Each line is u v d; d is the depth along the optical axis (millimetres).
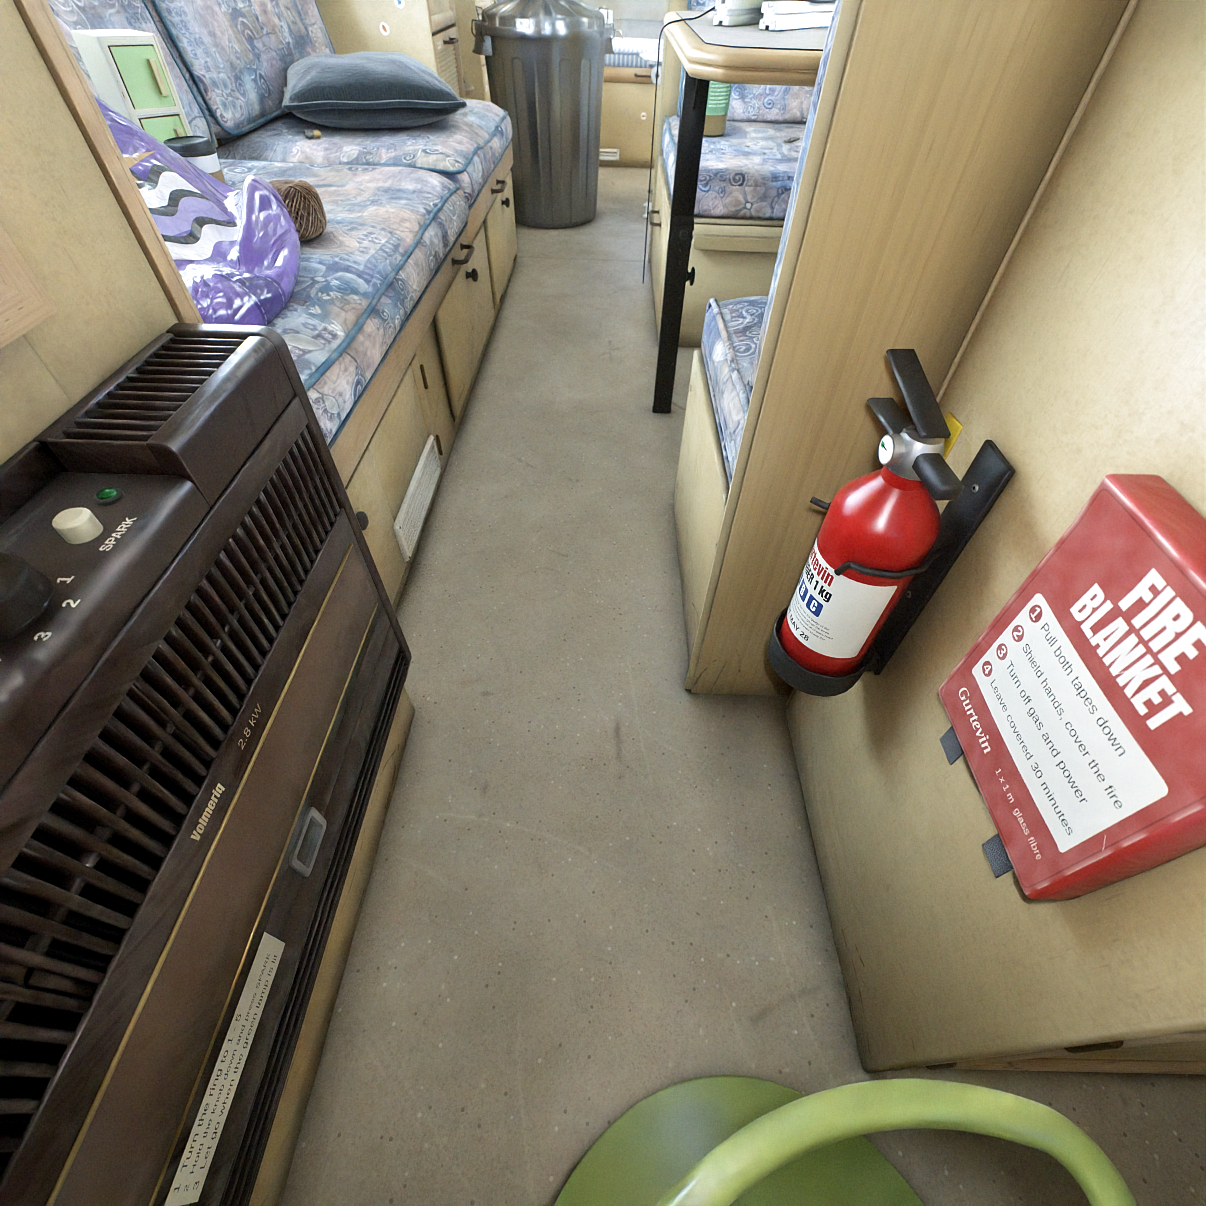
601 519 1177
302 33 1522
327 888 559
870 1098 258
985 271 447
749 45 727
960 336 485
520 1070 594
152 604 330
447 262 1182
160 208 661
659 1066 600
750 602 741
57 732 274
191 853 368
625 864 732
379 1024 617
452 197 1164
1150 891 295
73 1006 288
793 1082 594
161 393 384
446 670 921
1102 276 335
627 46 2862
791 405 534
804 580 514
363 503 811
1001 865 377
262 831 443
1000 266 423
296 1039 526
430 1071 592
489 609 1008
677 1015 629
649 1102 572
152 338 435
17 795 256
